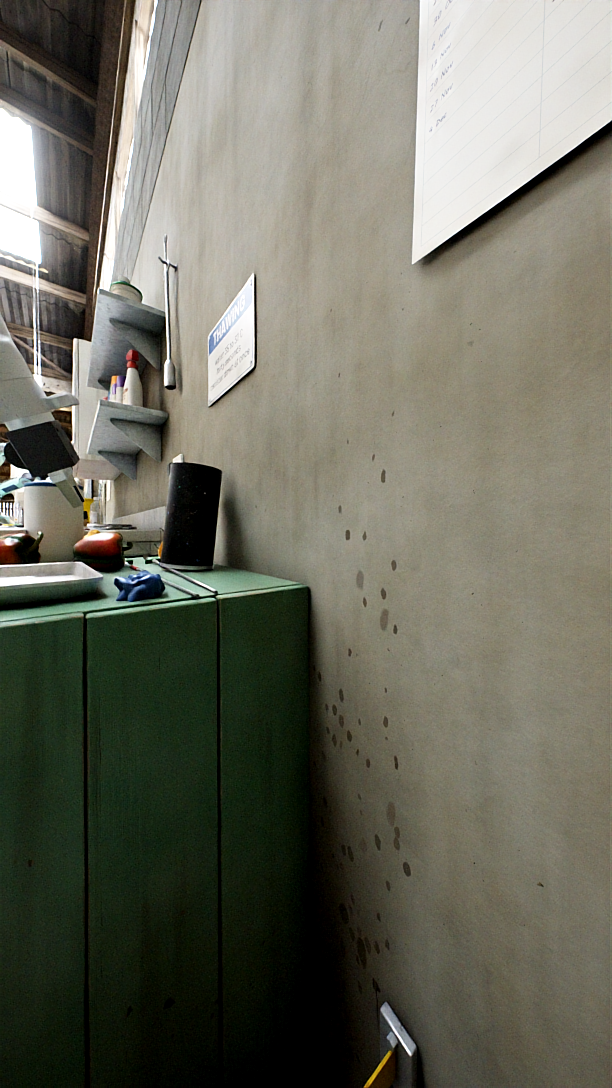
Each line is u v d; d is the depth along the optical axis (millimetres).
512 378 253
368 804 377
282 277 522
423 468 317
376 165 363
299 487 487
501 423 259
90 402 1716
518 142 243
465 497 283
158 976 346
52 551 681
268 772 426
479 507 274
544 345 236
